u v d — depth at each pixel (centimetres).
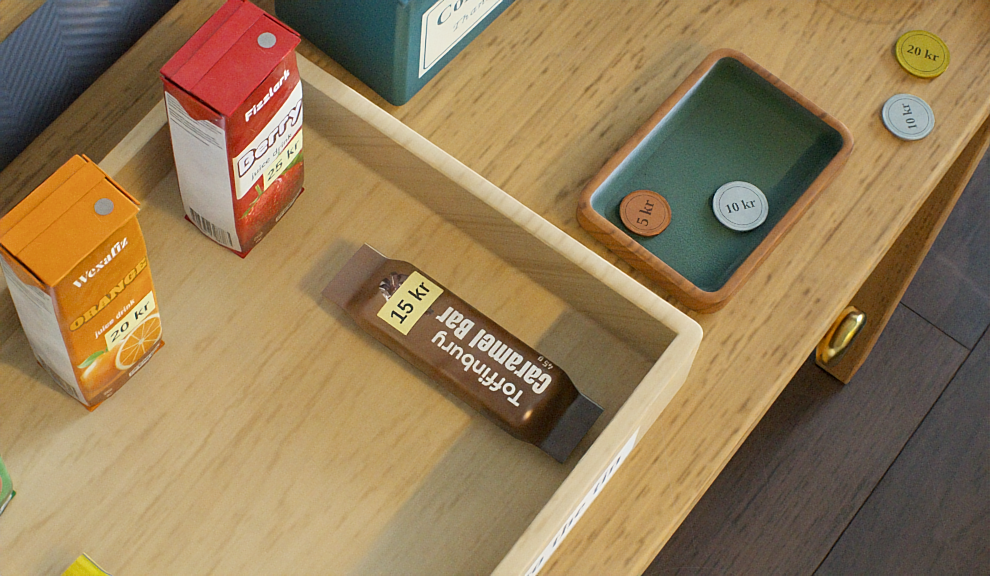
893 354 172.2
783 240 85.0
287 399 79.2
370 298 79.4
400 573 76.2
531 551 72.9
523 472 78.5
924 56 89.8
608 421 79.8
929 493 166.3
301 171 81.6
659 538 78.4
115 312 73.3
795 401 169.5
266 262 82.0
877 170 87.0
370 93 87.0
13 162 84.2
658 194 84.7
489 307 81.8
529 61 88.3
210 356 79.8
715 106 87.2
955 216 179.2
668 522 78.7
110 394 78.4
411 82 85.4
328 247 82.5
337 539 76.6
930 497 166.2
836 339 88.8
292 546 76.4
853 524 164.6
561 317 81.8
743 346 82.5
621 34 89.4
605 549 78.0
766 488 165.5
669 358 77.0
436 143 86.0
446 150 85.9
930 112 88.4
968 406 170.4
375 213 83.4
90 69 90.6
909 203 86.4
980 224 179.0
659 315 77.8
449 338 78.7
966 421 169.7
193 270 81.6
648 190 84.8
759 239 84.2
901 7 91.3
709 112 87.1
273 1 88.9
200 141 74.3
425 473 78.2
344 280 80.8
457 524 77.3
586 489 74.3
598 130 86.9
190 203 80.3
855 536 164.1
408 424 79.1
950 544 164.3
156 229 82.3
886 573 162.7
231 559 75.9
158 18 93.4
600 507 78.8
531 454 78.9
